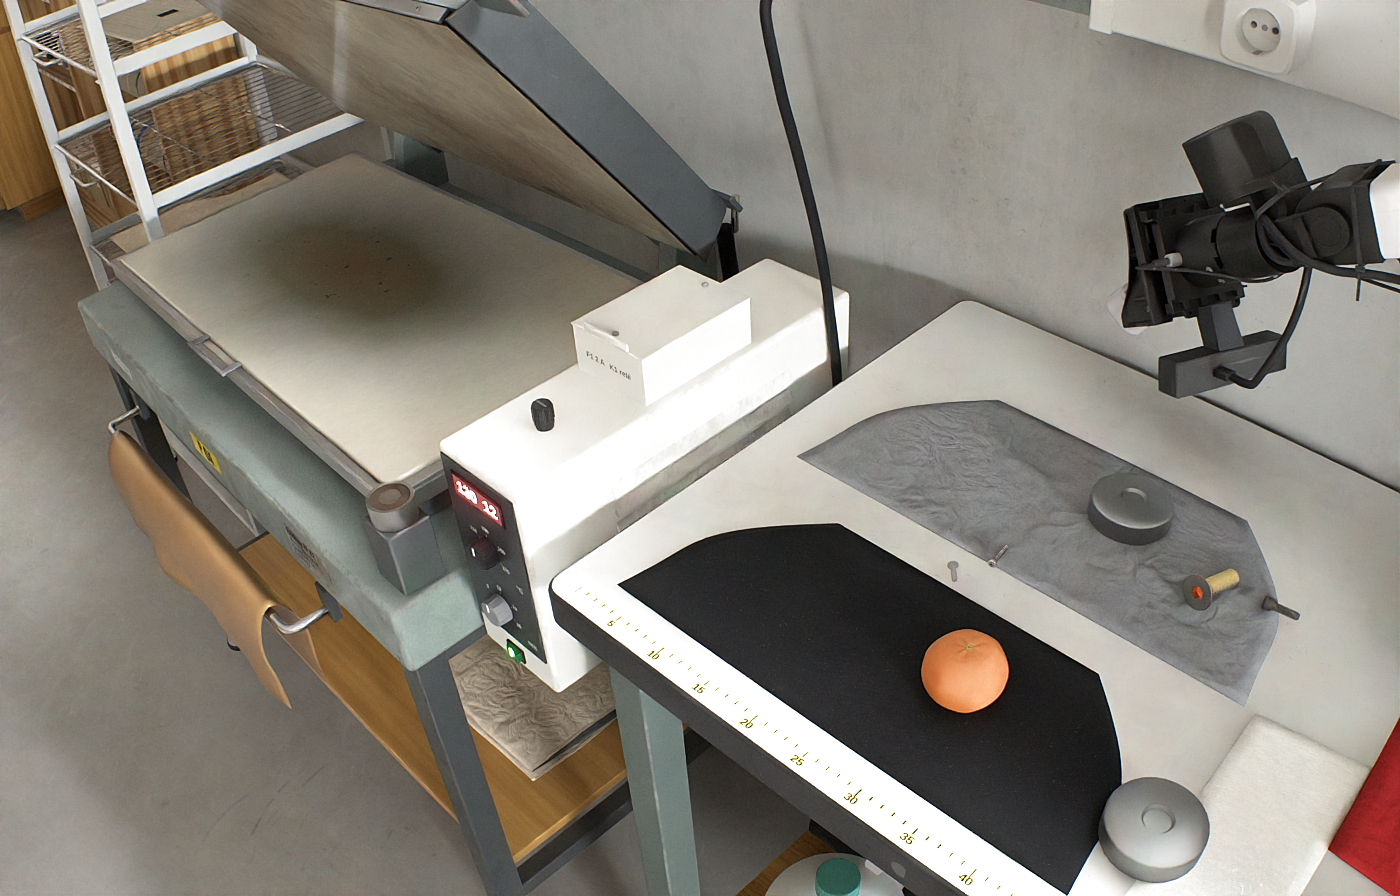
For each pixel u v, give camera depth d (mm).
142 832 1798
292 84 2356
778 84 994
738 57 1374
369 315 1397
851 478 1036
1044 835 733
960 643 809
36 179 3826
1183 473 1015
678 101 1496
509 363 1290
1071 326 1211
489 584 1094
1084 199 1117
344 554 1162
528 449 1003
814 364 1188
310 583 1963
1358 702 791
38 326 3222
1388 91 774
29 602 2261
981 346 1194
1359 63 781
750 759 826
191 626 2188
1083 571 924
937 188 1254
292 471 1277
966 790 768
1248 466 1016
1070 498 995
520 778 1620
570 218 1823
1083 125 1074
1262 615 868
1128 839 697
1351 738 766
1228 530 948
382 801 1846
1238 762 762
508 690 1701
